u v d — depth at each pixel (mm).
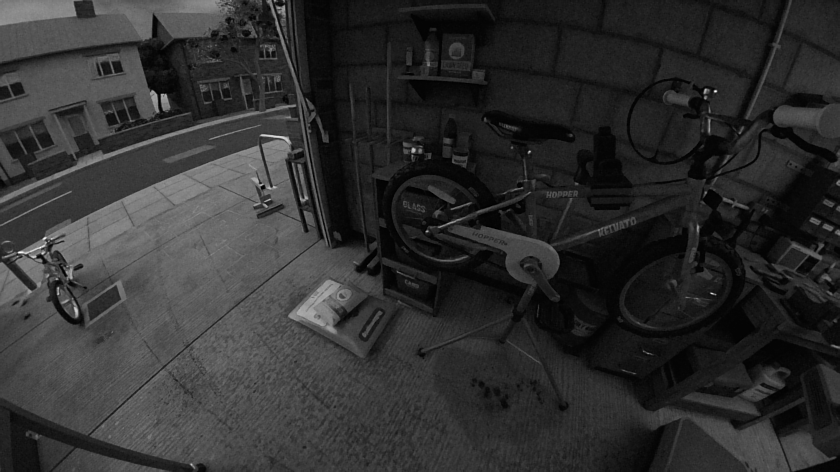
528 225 572
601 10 663
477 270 1688
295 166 2452
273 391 982
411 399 1036
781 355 606
